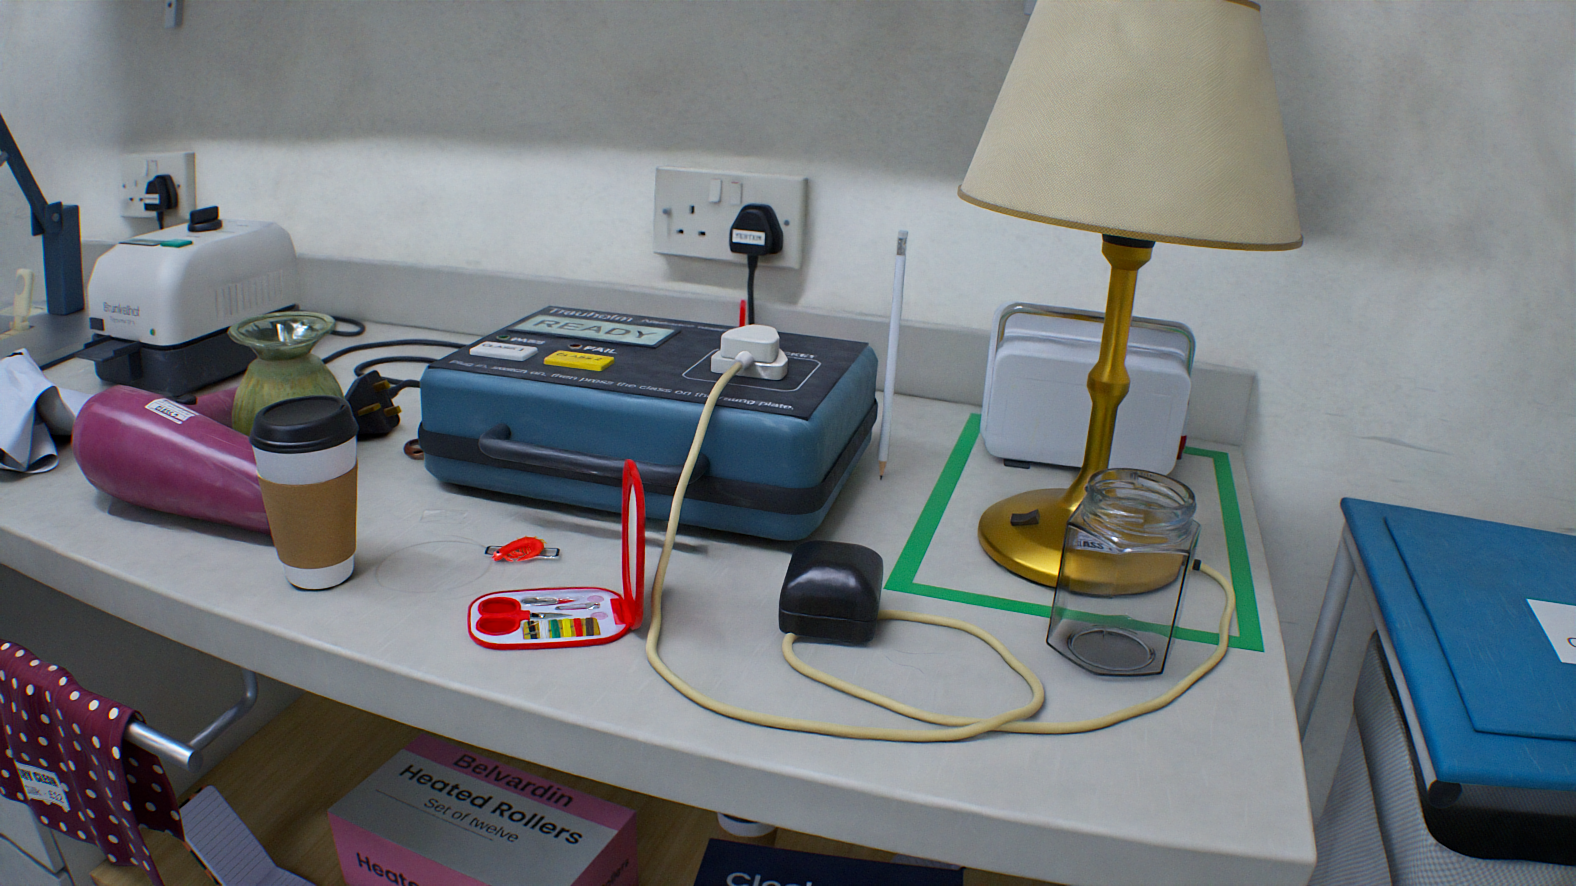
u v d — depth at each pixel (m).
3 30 1.261
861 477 0.846
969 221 0.994
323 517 0.600
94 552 0.630
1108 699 0.571
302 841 1.055
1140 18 0.557
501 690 0.545
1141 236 0.563
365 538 0.691
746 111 1.016
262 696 1.234
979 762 0.515
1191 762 0.517
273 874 0.982
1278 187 0.584
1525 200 0.831
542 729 0.537
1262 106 0.573
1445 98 0.827
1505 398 0.895
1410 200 0.869
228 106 1.178
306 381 0.756
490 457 0.740
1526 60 0.787
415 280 1.153
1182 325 0.825
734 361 0.738
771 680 0.574
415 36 1.082
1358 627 1.010
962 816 0.485
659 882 1.071
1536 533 0.876
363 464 0.807
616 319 0.882
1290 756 0.521
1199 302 0.958
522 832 0.982
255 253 0.969
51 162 1.301
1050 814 0.479
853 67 0.975
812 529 0.713
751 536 0.737
